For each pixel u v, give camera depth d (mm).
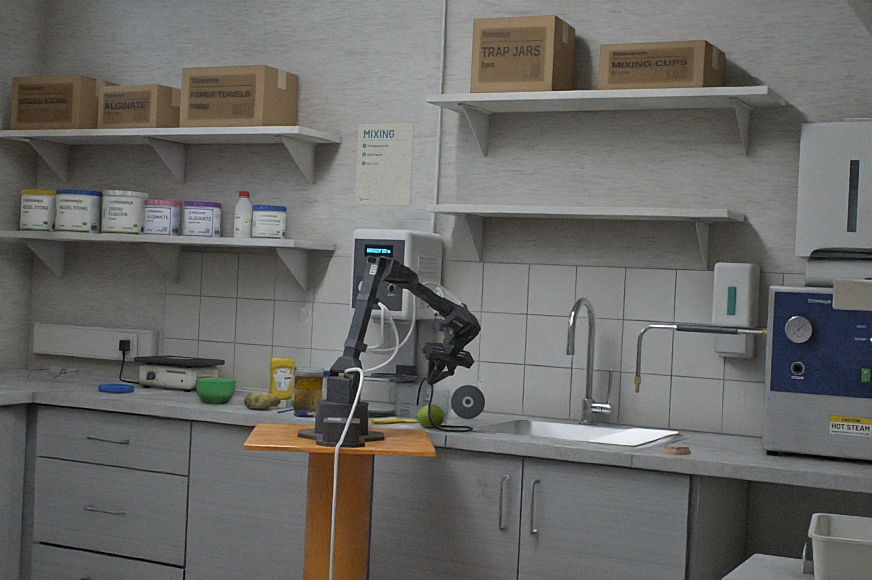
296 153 4135
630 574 3117
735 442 3435
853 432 3087
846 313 3098
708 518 3160
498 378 3922
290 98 4204
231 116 4110
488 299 3942
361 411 3052
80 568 3867
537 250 3886
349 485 3022
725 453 3181
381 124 4130
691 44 3457
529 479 3237
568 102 3668
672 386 3684
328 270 4195
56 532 3912
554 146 3869
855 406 3087
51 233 4390
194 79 4174
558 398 3835
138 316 4545
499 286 3927
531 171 3900
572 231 3838
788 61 3569
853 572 1633
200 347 4413
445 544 3336
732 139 3633
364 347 3094
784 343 3161
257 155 4339
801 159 3429
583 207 3613
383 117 4129
